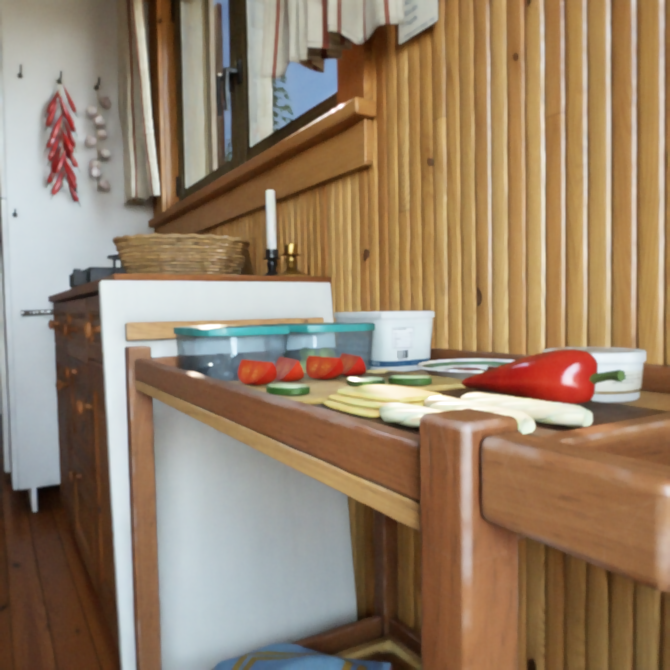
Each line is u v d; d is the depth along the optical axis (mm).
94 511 1445
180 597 1006
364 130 1092
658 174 638
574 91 724
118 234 2480
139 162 2330
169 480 1016
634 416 394
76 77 2380
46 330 2352
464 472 236
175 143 2373
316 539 1144
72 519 1890
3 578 1761
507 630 249
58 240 2365
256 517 1087
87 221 2417
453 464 240
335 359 622
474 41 869
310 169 1278
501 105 827
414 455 276
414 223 1005
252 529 1081
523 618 829
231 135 1833
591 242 712
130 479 823
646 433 309
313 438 362
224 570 1048
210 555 1038
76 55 2377
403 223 1032
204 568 1031
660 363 646
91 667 1310
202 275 1105
